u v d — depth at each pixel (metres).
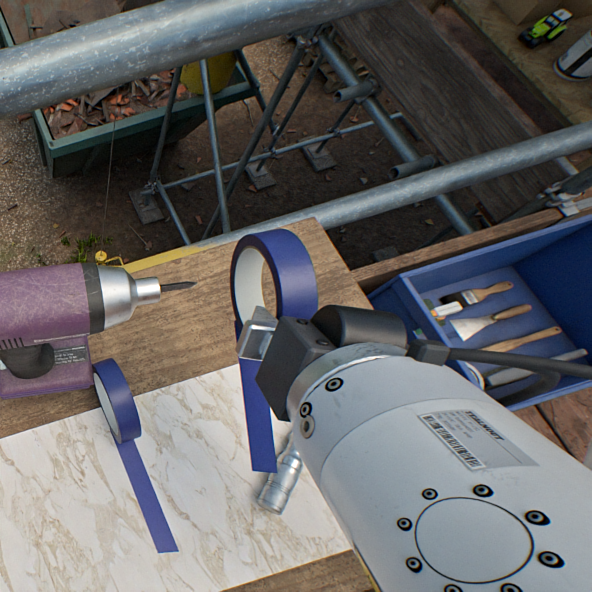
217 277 0.589
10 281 0.325
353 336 0.226
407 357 0.195
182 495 0.503
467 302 1.322
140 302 0.340
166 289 0.343
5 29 3.930
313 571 0.468
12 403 0.556
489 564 0.119
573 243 1.199
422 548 0.136
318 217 0.741
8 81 0.330
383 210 0.758
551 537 0.116
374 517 0.156
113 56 0.334
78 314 0.320
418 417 0.163
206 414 0.530
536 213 1.233
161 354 0.560
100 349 0.570
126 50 0.333
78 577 0.484
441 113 1.492
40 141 4.271
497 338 1.294
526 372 1.197
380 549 0.151
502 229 1.225
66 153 3.526
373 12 1.613
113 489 0.511
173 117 3.506
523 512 0.123
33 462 0.529
